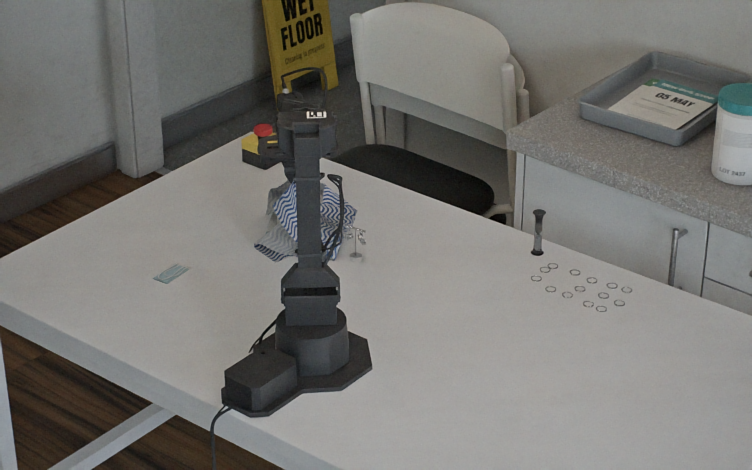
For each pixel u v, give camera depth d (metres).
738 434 2.818
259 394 2.846
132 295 3.199
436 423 2.844
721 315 3.138
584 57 3.906
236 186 3.580
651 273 3.406
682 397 2.910
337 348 2.946
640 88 3.629
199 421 2.950
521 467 2.740
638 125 3.429
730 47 3.633
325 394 2.918
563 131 3.462
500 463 2.749
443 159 4.332
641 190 3.291
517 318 3.129
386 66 4.117
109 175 5.251
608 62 3.865
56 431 4.094
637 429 2.830
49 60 4.938
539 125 3.486
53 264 3.299
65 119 5.061
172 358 3.014
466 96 3.984
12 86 4.864
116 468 3.967
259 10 5.553
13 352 4.392
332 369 2.954
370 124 4.250
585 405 2.890
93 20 5.017
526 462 2.751
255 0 5.523
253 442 2.875
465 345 3.051
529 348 3.042
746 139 3.206
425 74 4.053
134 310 3.153
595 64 3.892
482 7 4.053
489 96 3.931
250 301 3.181
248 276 3.260
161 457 4.004
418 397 2.910
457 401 2.900
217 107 5.536
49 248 3.353
